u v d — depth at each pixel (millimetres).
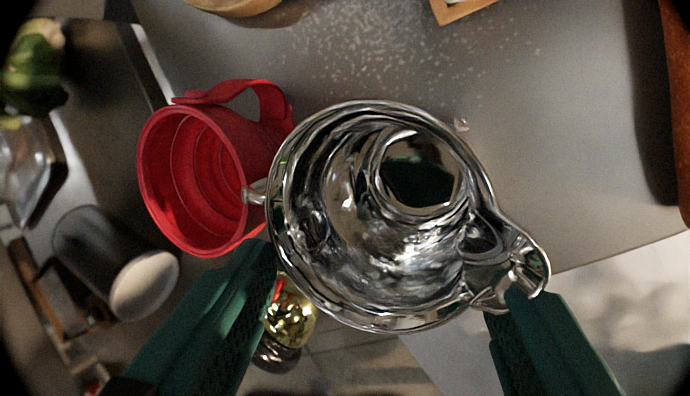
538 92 176
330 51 214
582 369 70
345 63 213
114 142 449
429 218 206
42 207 610
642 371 273
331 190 161
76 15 294
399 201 213
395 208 213
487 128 192
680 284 242
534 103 179
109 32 395
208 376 81
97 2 297
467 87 190
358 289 141
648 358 267
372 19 198
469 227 134
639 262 252
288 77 231
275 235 134
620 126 165
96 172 489
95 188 502
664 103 152
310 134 118
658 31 143
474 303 107
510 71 179
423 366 365
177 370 70
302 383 1224
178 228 202
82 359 696
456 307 113
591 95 166
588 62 162
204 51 251
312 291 136
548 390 69
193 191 222
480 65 184
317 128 117
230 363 93
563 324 84
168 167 208
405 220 210
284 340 228
